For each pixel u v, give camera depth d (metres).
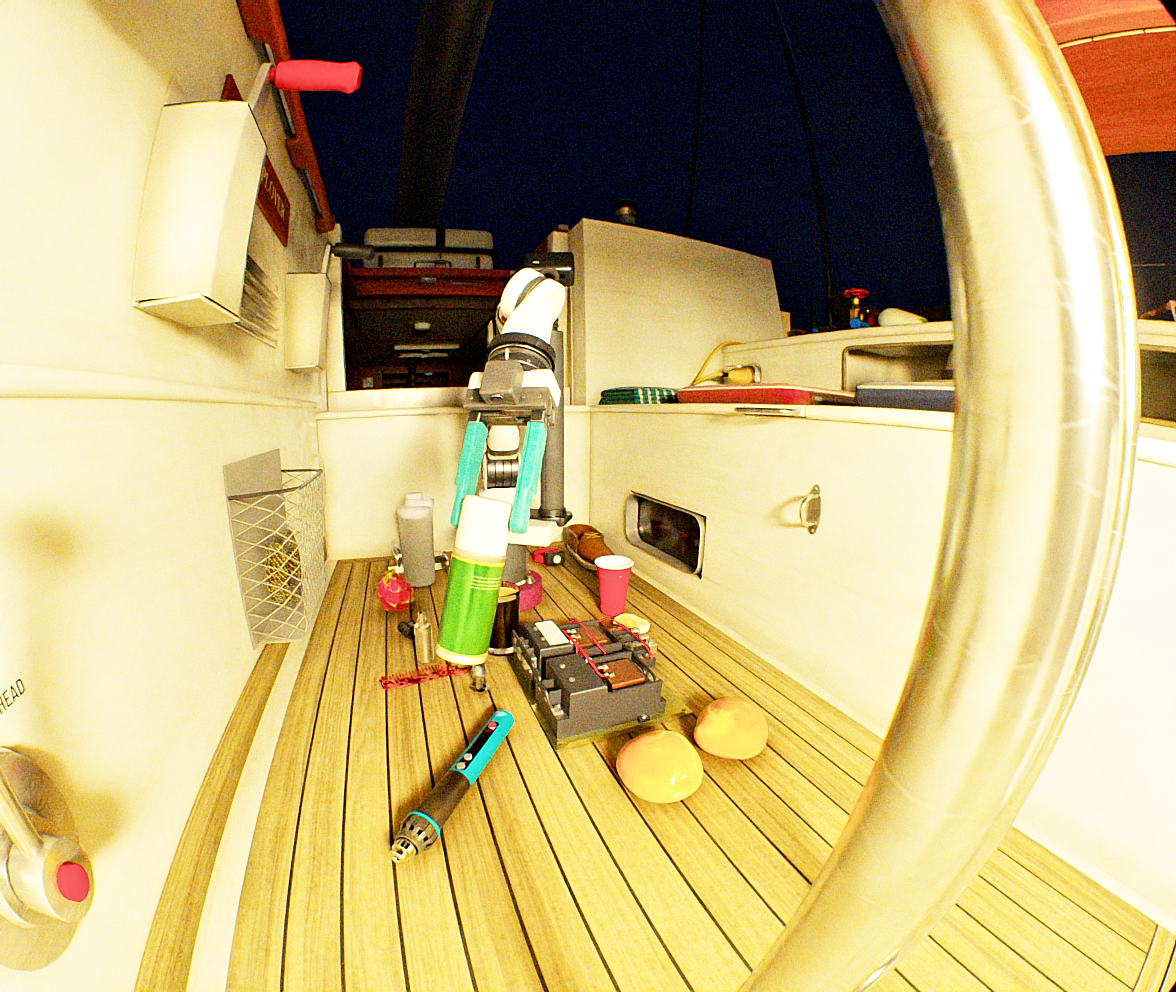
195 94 0.286
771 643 0.726
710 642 0.785
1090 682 0.206
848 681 0.556
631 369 1.561
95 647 0.222
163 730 0.289
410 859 0.344
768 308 1.684
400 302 2.370
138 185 0.244
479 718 0.595
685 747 0.447
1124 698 0.160
